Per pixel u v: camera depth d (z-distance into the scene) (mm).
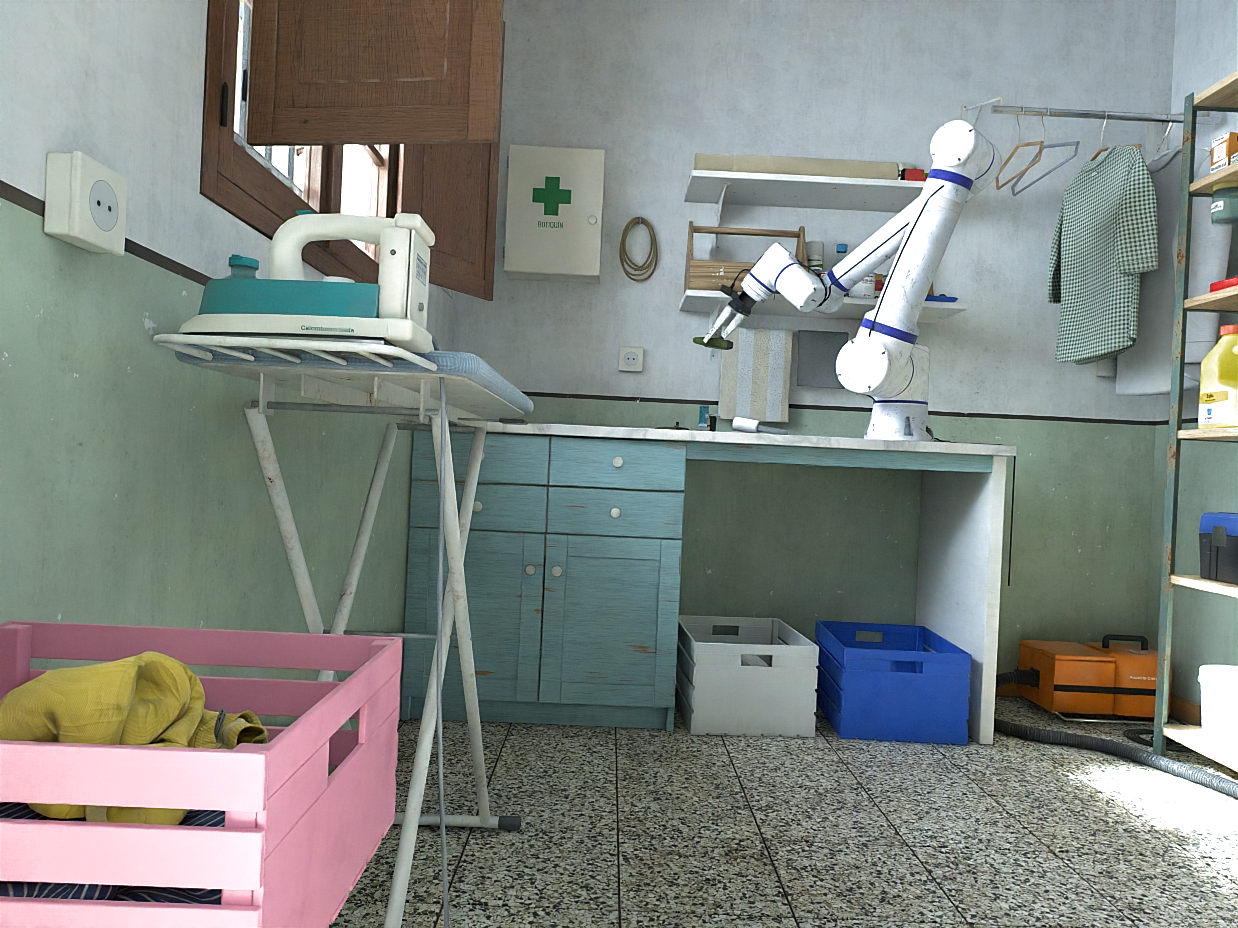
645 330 3092
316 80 1253
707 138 3093
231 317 912
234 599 1352
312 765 574
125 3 988
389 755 786
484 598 2505
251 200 1348
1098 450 3117
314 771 579
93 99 937
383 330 889
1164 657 2446
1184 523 2939
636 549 2502
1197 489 2883
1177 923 1550
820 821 1929
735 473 3100
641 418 3095
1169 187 2751
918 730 2524
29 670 806
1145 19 3111
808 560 3106
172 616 1161
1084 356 2786
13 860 490
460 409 1704
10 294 823
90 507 964
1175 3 3112
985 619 2539
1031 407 3113
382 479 1621
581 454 2499
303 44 1256
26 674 802
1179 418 2472
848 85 3098
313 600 1364
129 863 491
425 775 1271
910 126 3101
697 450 2523
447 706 2538
